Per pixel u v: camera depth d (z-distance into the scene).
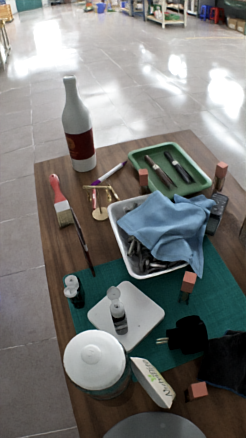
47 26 7.246
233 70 3.438
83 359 0.255
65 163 0.866
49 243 0.656
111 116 2.577
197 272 0.559
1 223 1.734
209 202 0.683
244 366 0.426
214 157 0.841
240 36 5.152
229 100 2.739
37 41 5.624
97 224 0.686
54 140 2.358
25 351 1.174
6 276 1.460
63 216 0.698
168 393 0.287
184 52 4.062
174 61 3.709
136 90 2.981
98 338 0.278
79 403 0.414
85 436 0.374
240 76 3.272
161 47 4.316
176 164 0.803
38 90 3.247
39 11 11.769
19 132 2.527
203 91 2.906
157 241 0.564
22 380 1.078
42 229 0.687
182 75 3.277
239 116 2.488
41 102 2.965
